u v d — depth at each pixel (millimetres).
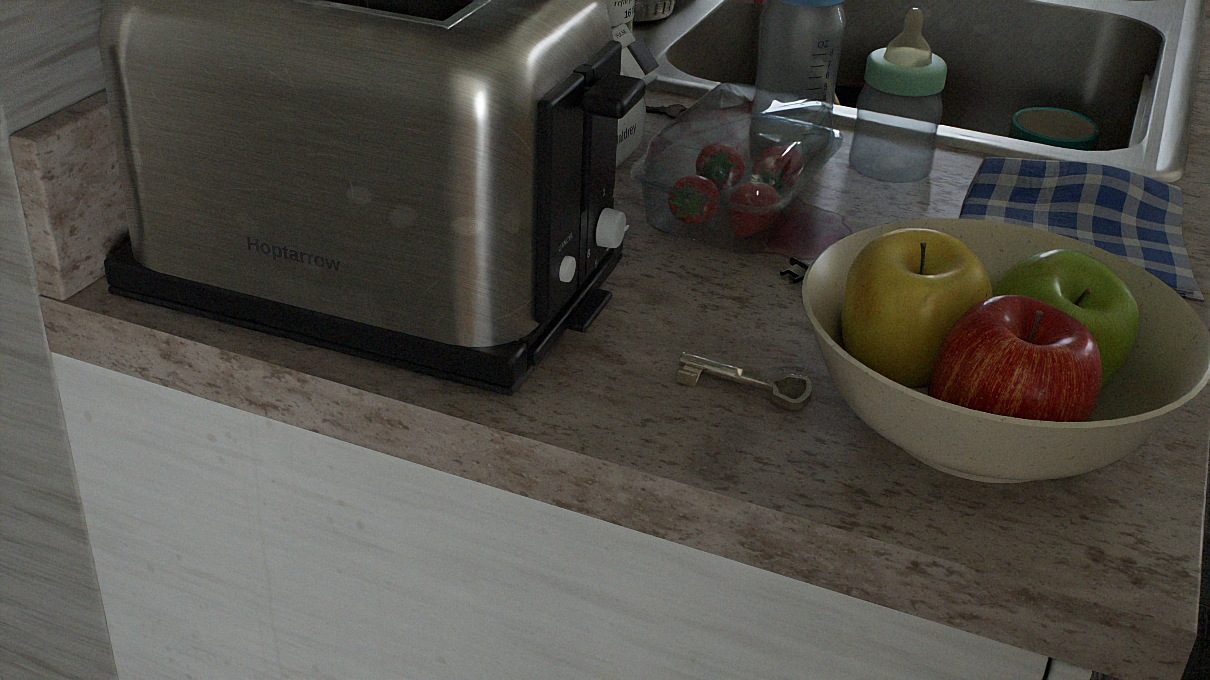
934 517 643
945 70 934
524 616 748
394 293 698
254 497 790
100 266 795
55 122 744
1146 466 685
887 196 942
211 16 666
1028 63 1359
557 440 682
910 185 960
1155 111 1093
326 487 761
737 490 654
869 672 668
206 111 684
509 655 768
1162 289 700
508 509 713
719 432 694
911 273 665
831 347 638
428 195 660
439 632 783
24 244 763
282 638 845
